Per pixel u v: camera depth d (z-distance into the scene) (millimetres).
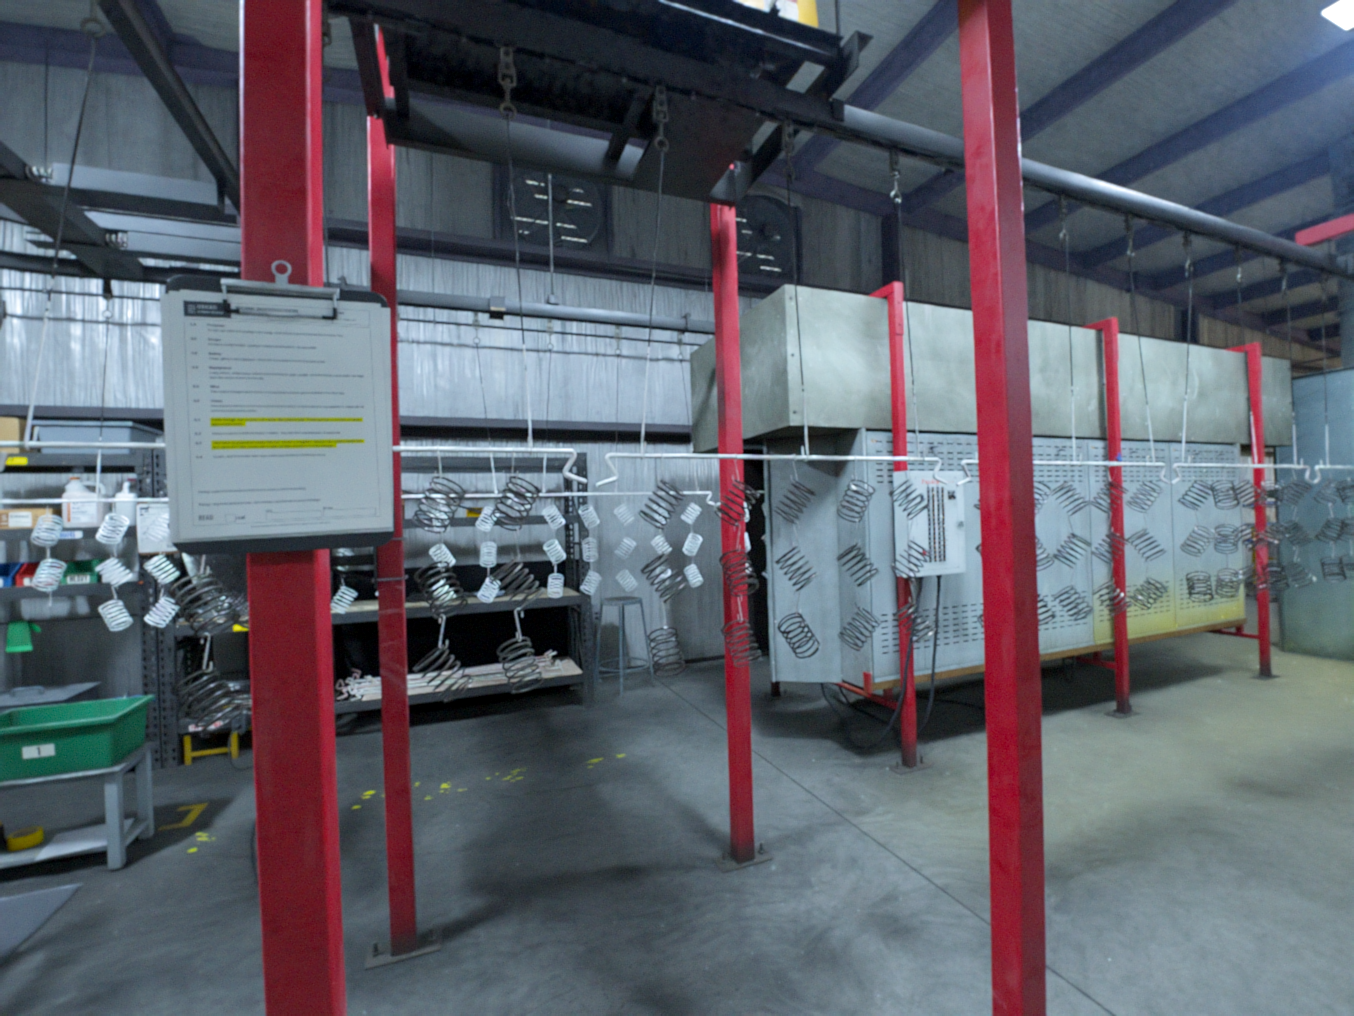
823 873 2249
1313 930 1818
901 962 1780
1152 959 1741
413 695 3905
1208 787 2796
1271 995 1583
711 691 4694
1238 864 2183
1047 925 1912
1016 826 1145
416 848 2507
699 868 2309
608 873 2294
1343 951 1723
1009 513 1147
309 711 701
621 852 2439
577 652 4887
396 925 1853
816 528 3389
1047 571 3648
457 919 2041
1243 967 1689
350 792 3059
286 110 701
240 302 657
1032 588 1163
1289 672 4613
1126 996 1612
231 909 2113
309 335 682
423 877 2295
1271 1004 1554
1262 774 2902
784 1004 1640
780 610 3439
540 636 4880
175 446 632
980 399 1202
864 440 3134
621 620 4687
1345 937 1779
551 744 3665
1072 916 1949
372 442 703
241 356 656
